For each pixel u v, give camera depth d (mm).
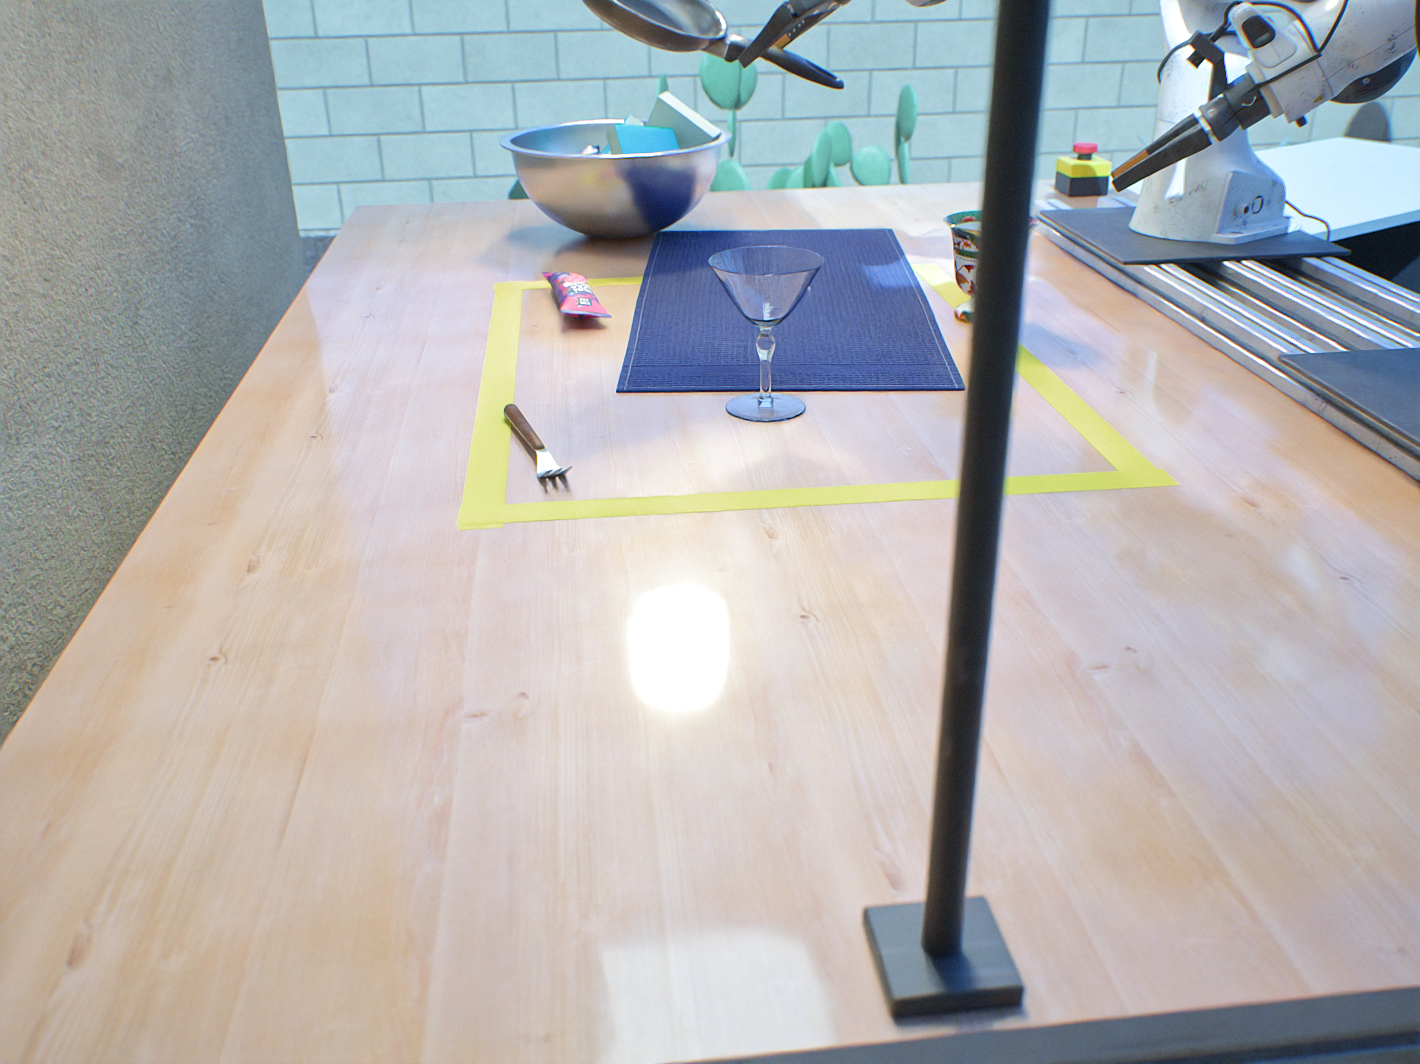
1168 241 1614
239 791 701
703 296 1574
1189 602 875
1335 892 617
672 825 670
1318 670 795
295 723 759
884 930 582
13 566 1155
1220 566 921
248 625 865
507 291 1619
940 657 815
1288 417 1185
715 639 840
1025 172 414
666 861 644
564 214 1793
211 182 1980
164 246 1703
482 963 584
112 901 624
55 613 1243
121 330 1502
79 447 1340
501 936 599
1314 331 1366
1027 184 416
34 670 1184
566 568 934
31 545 1198
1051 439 1145
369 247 1845
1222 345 1353
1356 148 3130
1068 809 677
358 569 937
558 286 1532
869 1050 542
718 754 725
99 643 847
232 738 746
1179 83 1564
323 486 1074
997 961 564
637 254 1784
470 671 809
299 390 1293
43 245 1284
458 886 630
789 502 1031
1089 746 727
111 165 1512
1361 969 573
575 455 1127
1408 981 566
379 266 1744
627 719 758
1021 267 429
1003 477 464
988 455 457
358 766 720
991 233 424
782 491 1050
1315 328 1371
